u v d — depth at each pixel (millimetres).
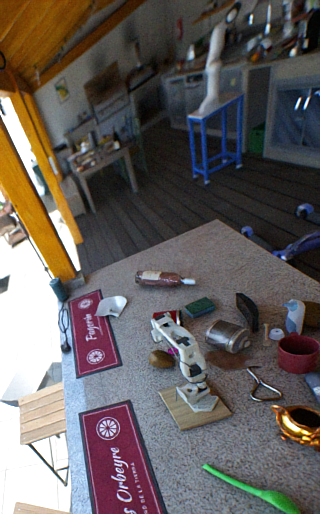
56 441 2075
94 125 7024
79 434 1033
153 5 6247
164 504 763
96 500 846
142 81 6811
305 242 2137
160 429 903
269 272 1127
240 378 895
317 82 2543
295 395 797
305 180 2769
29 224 1520
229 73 3779
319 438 644
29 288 4065
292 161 3049
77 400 1147
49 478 1900
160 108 7222
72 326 1500
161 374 1040
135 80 6549
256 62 3112
